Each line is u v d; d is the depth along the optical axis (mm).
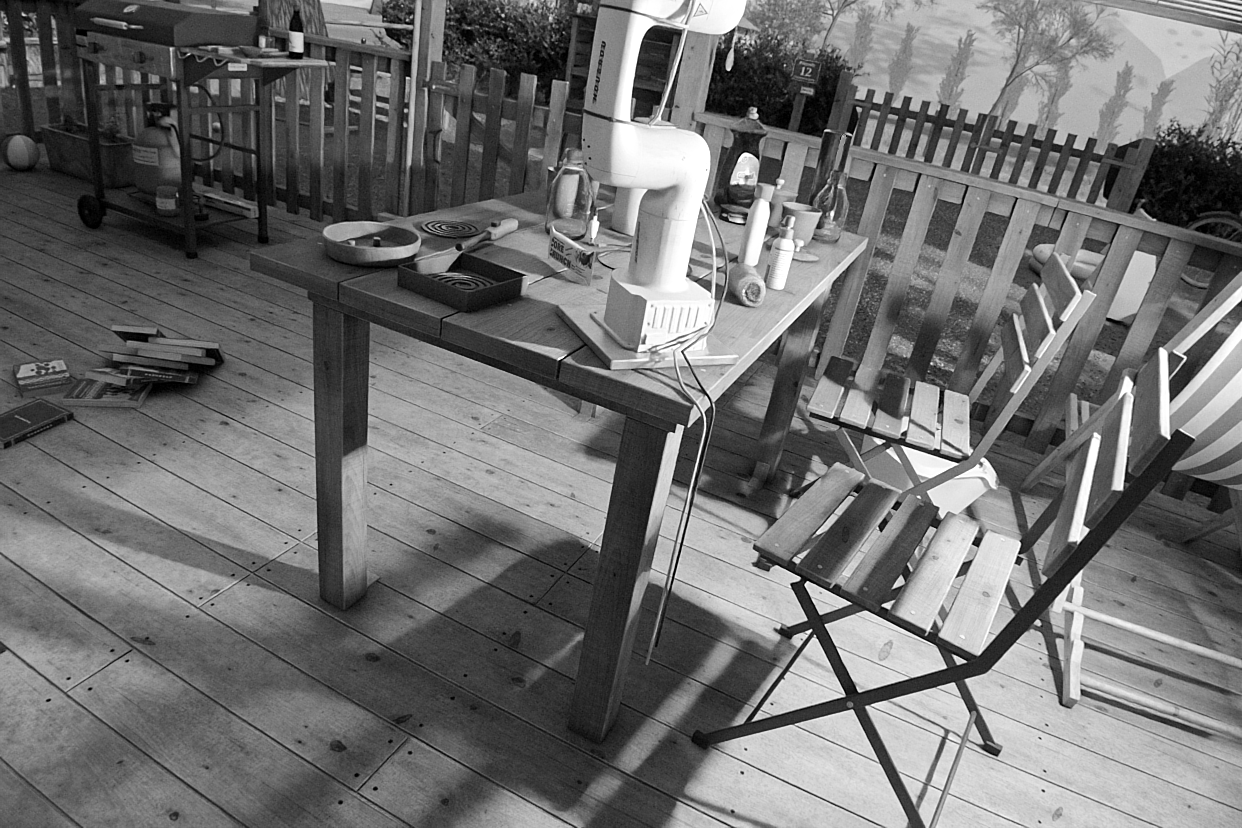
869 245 2641
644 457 1102
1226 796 1462
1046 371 3711
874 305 4216
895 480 2193
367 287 1121
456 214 1572
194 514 1728
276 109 6852
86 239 3175
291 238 3606
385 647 1488
